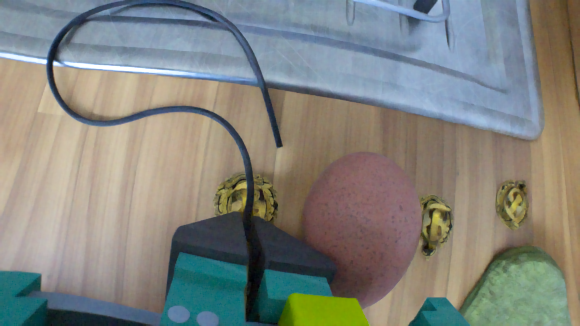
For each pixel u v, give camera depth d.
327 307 0.073
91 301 0.071
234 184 0.161
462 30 0.212
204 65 0.168
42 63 0.156
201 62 0.168
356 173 0.119
